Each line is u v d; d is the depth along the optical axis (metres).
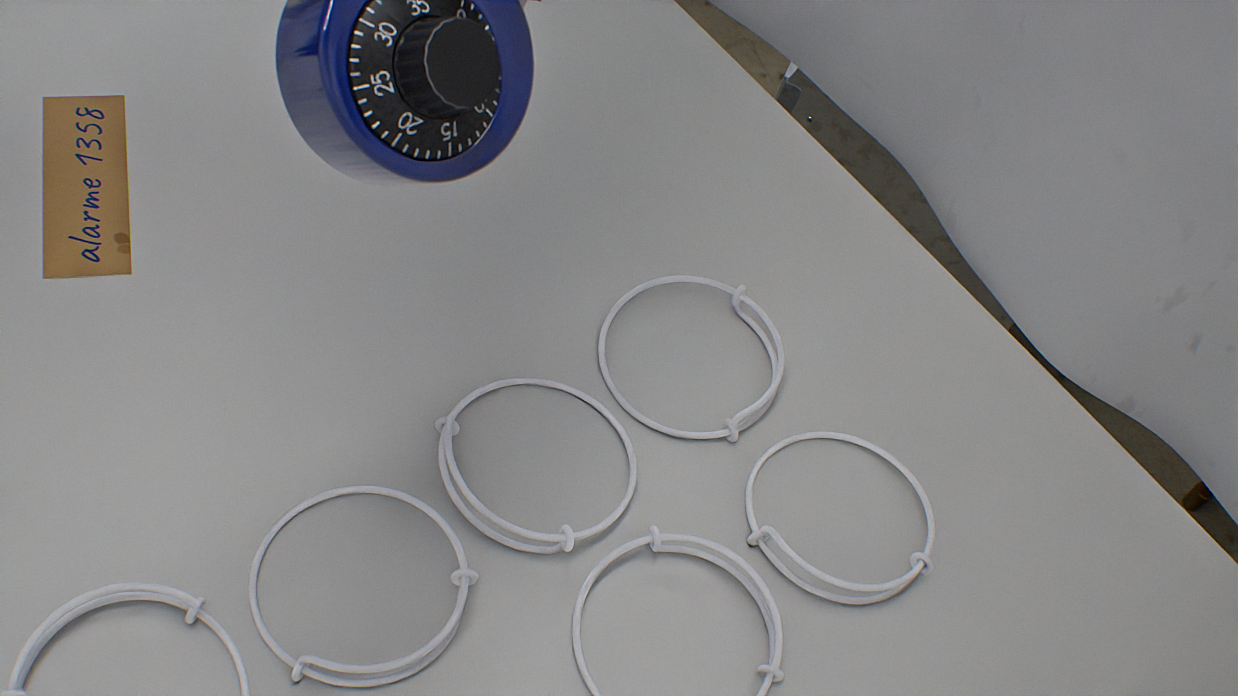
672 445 0.506
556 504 0.482
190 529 0.449
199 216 0.517
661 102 0.601
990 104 0.548
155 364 0.479
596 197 0.563
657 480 0.496
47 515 0.441
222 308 0.497
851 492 0.511
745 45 1.958
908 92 0.589
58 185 0.510
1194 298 0.508
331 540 0.457
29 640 0.405
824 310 0.556
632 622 0.464
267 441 0.472
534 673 0.447
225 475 0.462
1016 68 0.529
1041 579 0.508
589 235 0.551
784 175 0.592
